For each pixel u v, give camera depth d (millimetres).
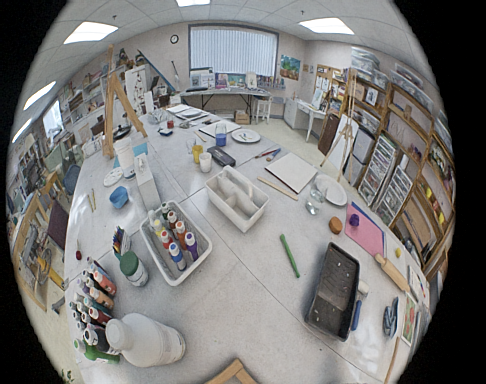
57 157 1353
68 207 1365
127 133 1181
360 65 1180
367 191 1716
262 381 200
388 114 1085
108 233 454
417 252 531
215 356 250
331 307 305
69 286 238
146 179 492
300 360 224
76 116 2234
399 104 773
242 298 360
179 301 342
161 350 145
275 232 513
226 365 234
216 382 188
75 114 2163
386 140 1121
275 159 862
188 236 372
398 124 914
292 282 385
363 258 399
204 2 1343
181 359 233
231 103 3591
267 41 2722
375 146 1389
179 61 2680
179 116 1391
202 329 297
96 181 686
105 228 468
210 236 496
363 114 1675
